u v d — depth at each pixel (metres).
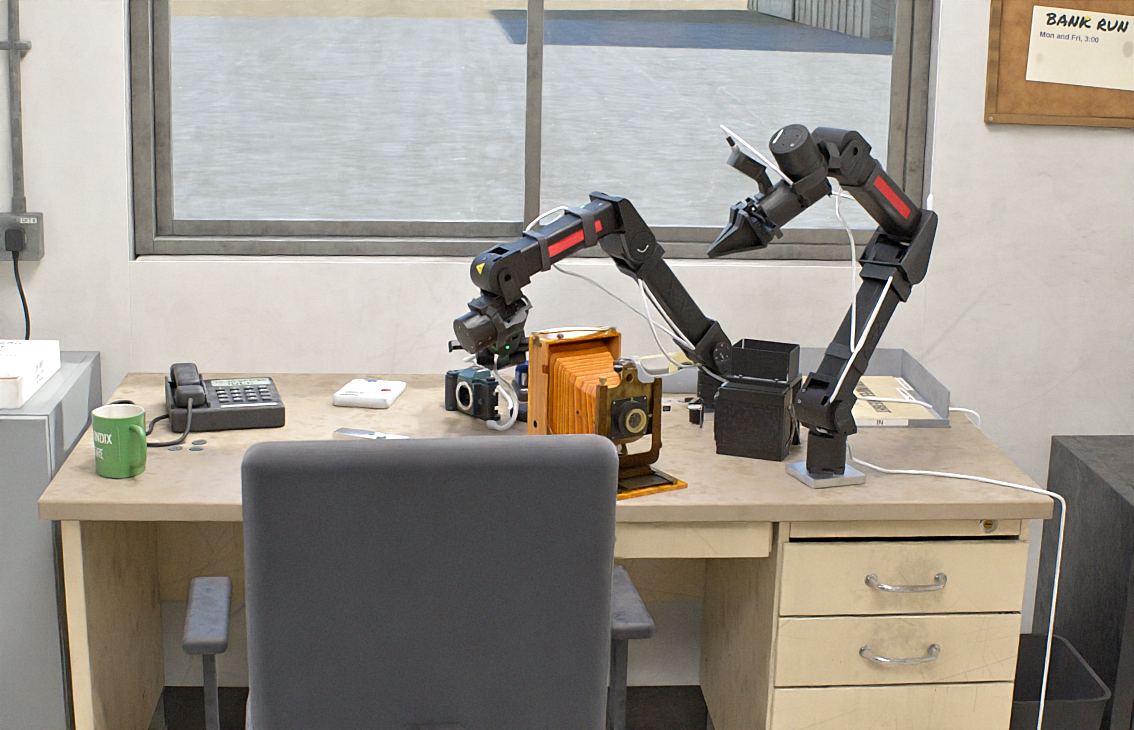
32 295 3.161
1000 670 2.673
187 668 3.359
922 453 2.813
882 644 2.647
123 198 3.131
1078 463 3.216
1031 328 3.313
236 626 3.345
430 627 2.045
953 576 2.628
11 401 2.793
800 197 2.500
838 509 2.564
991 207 3.250
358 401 3.003
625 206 2.782
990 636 2.657
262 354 3.219
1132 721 3.029
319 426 2.887
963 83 3.189
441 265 3.203
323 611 2.017
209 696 2.288
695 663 3.431
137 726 3.015
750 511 2.555
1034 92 3.190
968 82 3.189
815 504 2.560
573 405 2.650
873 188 2.577
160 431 2.834
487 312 2.708
